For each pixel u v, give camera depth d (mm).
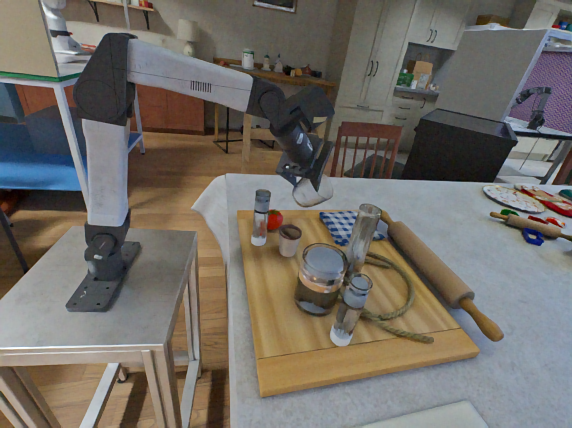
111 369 947
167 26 3318
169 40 3393
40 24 1257
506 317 566
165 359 503
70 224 1771
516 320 562
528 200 1152
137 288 574
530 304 609
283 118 482
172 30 3348
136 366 995
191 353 989
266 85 452
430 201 1009
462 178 2008
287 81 3407
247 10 3403
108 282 565
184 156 2976
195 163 2857
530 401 422
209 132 3820
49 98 3071
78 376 1037
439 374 440
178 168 2700
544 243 855
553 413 412
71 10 3064
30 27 1256
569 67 3169
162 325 511
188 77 425
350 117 3786
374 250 672
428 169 2113
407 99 3835
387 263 636
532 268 730
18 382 524
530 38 2462
